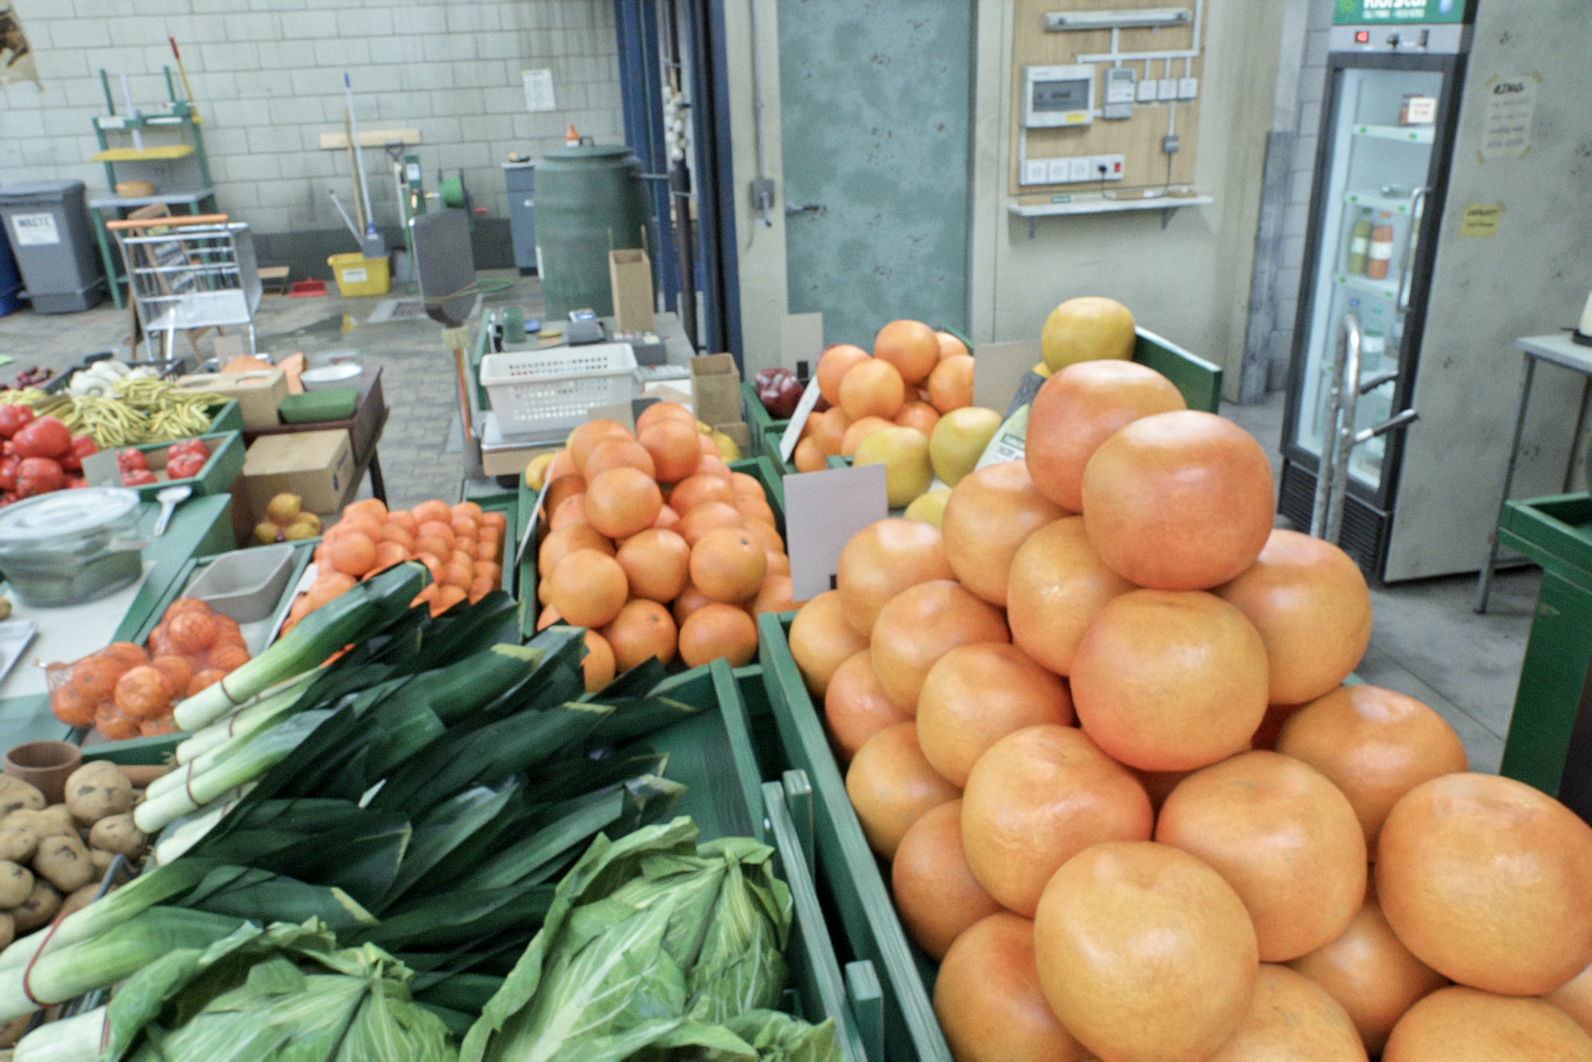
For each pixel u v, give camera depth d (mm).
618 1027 547
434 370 6994
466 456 2213
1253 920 590
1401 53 3550
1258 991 593
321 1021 414
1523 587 3900
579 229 5400
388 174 9545
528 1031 575
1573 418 3775
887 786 798
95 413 2766
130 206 9295
